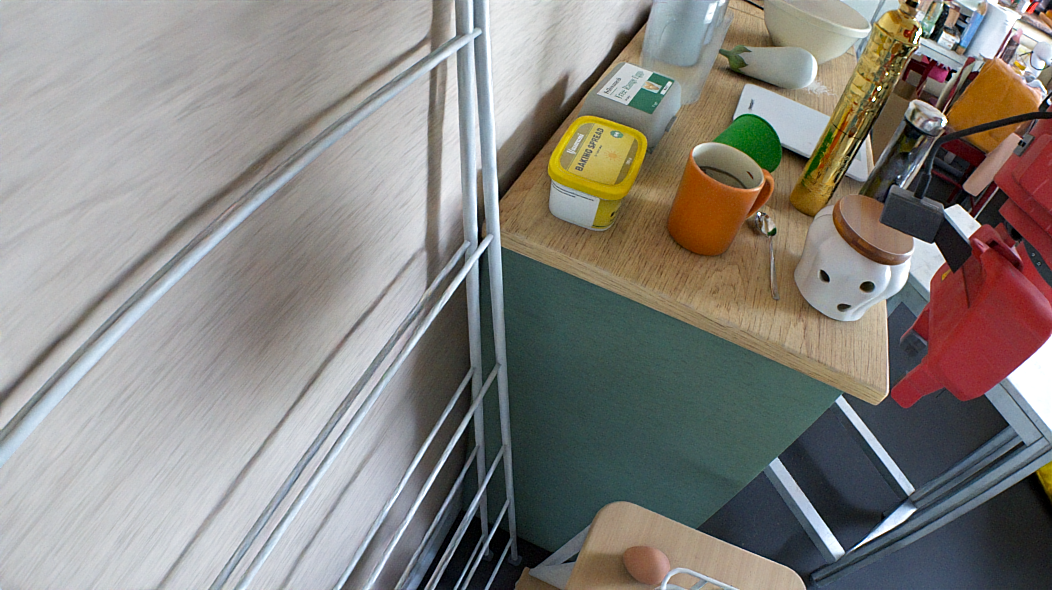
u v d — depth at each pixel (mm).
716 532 1307
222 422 315
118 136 179
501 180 646
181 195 222
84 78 155
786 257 607
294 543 483
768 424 626
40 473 192
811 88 927
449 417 876
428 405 736
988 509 1390
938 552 1297
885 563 1274
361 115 286
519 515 1154
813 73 848
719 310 542
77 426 206
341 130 275
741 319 538
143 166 196
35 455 187
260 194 238
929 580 1244
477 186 579
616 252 576
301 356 379
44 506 198
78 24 143
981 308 260
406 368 598
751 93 828
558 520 1086
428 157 443
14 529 183
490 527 1267
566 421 808
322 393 432
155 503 275
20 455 179
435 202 495
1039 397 683
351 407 497
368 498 645
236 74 222
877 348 535
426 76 383
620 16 867
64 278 178
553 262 580
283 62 246
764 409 611
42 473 193
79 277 185
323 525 537
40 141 149
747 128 641
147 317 229
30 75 135
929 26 1872
